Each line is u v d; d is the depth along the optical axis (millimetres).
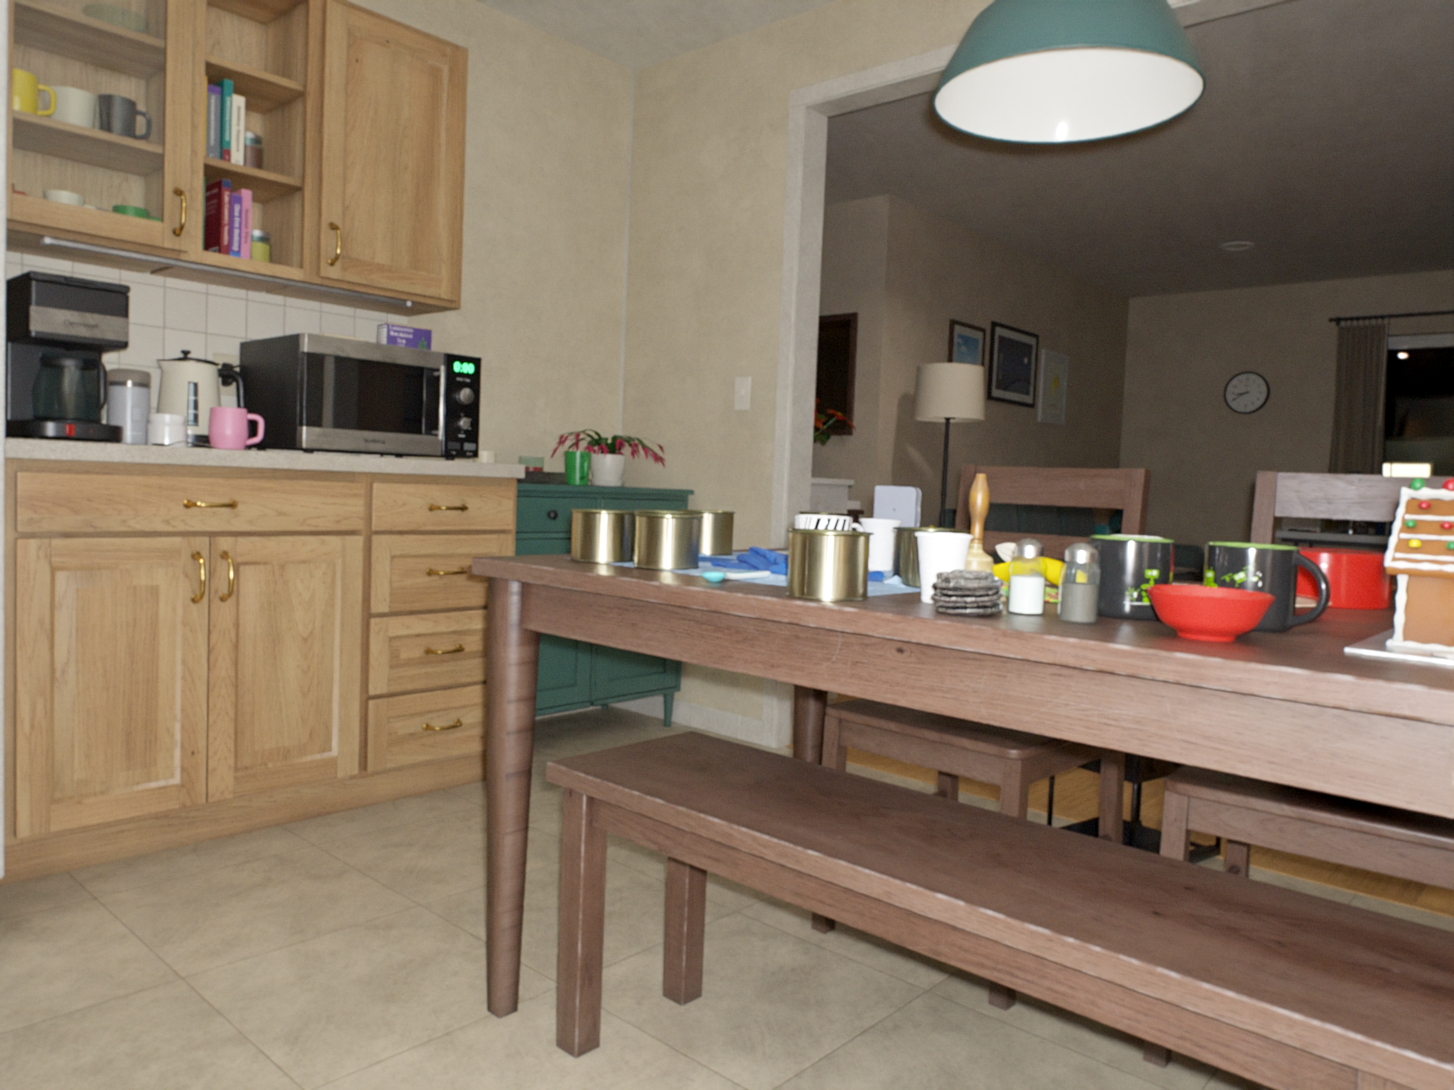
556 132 3649
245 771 2352
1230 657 897
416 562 2649
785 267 3407
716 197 3626
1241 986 923
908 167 4923
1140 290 7548
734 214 3570
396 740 2641
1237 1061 940
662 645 1412
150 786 2204
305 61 2679
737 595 1265
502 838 1643
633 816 1485
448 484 2721
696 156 3689
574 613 1537
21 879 2115
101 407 2090
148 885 2126
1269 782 1595
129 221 2368
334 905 2071
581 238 3765
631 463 3938
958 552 1229
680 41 3621
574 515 1637
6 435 2120
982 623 1064
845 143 4620
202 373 2542
